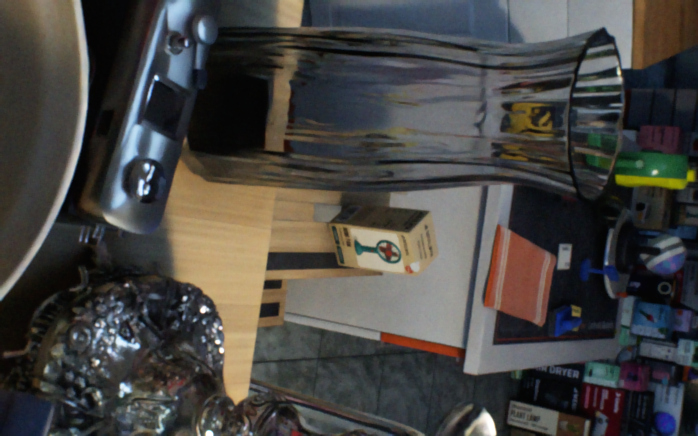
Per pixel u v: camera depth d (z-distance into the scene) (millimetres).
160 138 306
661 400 3199
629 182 1999
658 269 1949
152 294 344
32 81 239
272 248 1219
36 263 346
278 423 299
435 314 1525
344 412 925
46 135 236
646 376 3090
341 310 1644
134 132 295
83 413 316
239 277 454
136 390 323
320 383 2126
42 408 145
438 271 1531
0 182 240
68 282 360
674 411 3169
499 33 1680
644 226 3340
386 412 2426
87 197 290
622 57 1554
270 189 469
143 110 295
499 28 1677
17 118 243
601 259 1978
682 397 3158
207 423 317
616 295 2028
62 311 321
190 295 362
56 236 353
